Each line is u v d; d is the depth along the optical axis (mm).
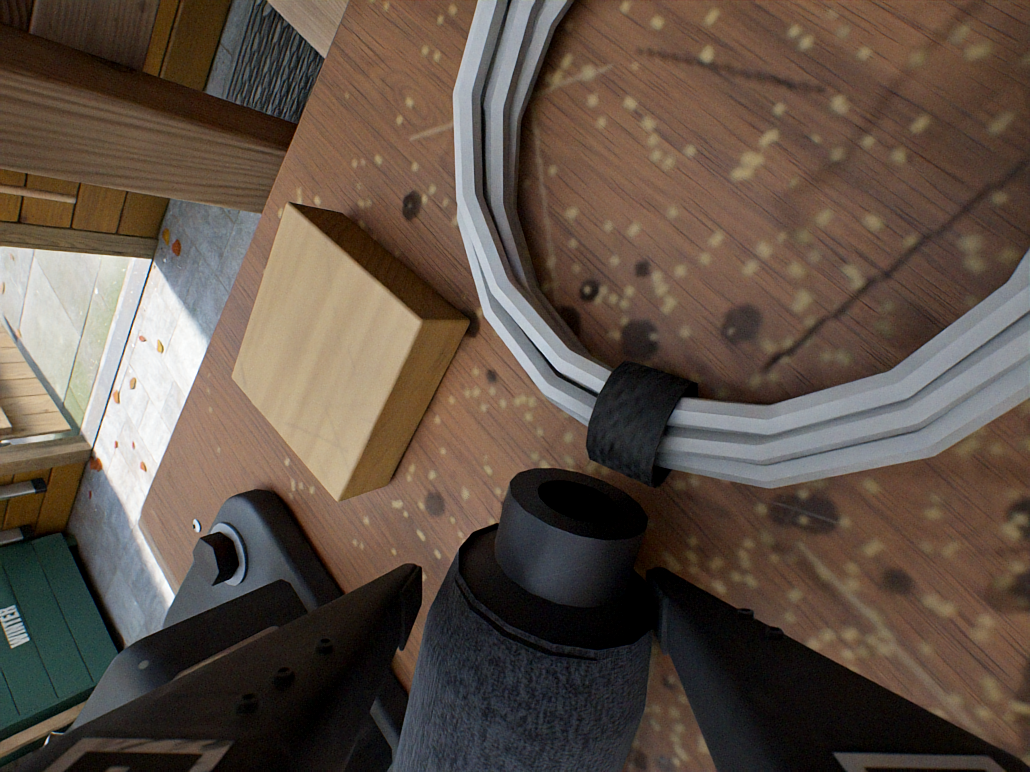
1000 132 100
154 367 2146
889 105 108
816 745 66
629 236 139
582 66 141
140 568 2414
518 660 109
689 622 105
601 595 114
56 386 2697
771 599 130
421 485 188
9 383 2598
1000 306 88
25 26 237
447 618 121
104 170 255
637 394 118
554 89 146
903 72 106
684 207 131
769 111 119
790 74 116
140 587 2435
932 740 67
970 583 110
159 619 2368
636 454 118
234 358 240
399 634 118
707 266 130
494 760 112
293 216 172
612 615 115
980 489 107
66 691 2324
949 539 111
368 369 162
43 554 2628
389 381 158
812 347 120
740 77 122
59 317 2584
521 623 110
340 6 647
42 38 239
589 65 140
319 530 221
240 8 1626
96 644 2498
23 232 1714
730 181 125
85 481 2634
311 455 181
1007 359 88
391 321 155
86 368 2487
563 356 128
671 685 146
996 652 109
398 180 178
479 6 129
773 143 120
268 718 70
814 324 119
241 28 1254
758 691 79
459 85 134
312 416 178
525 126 151
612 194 140
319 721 76
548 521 111
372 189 185
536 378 136
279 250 178
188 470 272
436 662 120
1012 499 105
